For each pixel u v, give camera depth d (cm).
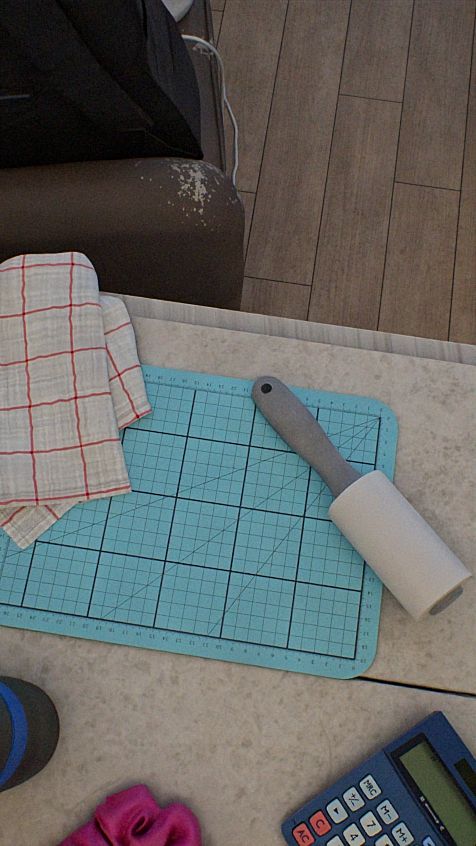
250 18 173.7
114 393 69.2
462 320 154.0
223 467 68.3
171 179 95.8
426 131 166.1
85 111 94.3
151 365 71.2
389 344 75.8
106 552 66.2
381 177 162.8
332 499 67.7
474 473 68.8
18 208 94.3
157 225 97.0
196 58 119.2
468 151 164.8
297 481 68.1
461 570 60.0
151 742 62.4
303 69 170.1
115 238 98.6
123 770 61.8
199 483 67.9
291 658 64.0
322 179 162.5
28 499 66.3
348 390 70.8
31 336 69.9
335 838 59.4
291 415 66.9
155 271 107.2
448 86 169.3
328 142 165.0
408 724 62.9
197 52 119.7
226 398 70.1
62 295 70.5
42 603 65.0
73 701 63.2
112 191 94.9
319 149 164.5
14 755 49.4
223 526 66.9
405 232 159.3
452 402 70.6
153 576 65.7
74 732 62.5
